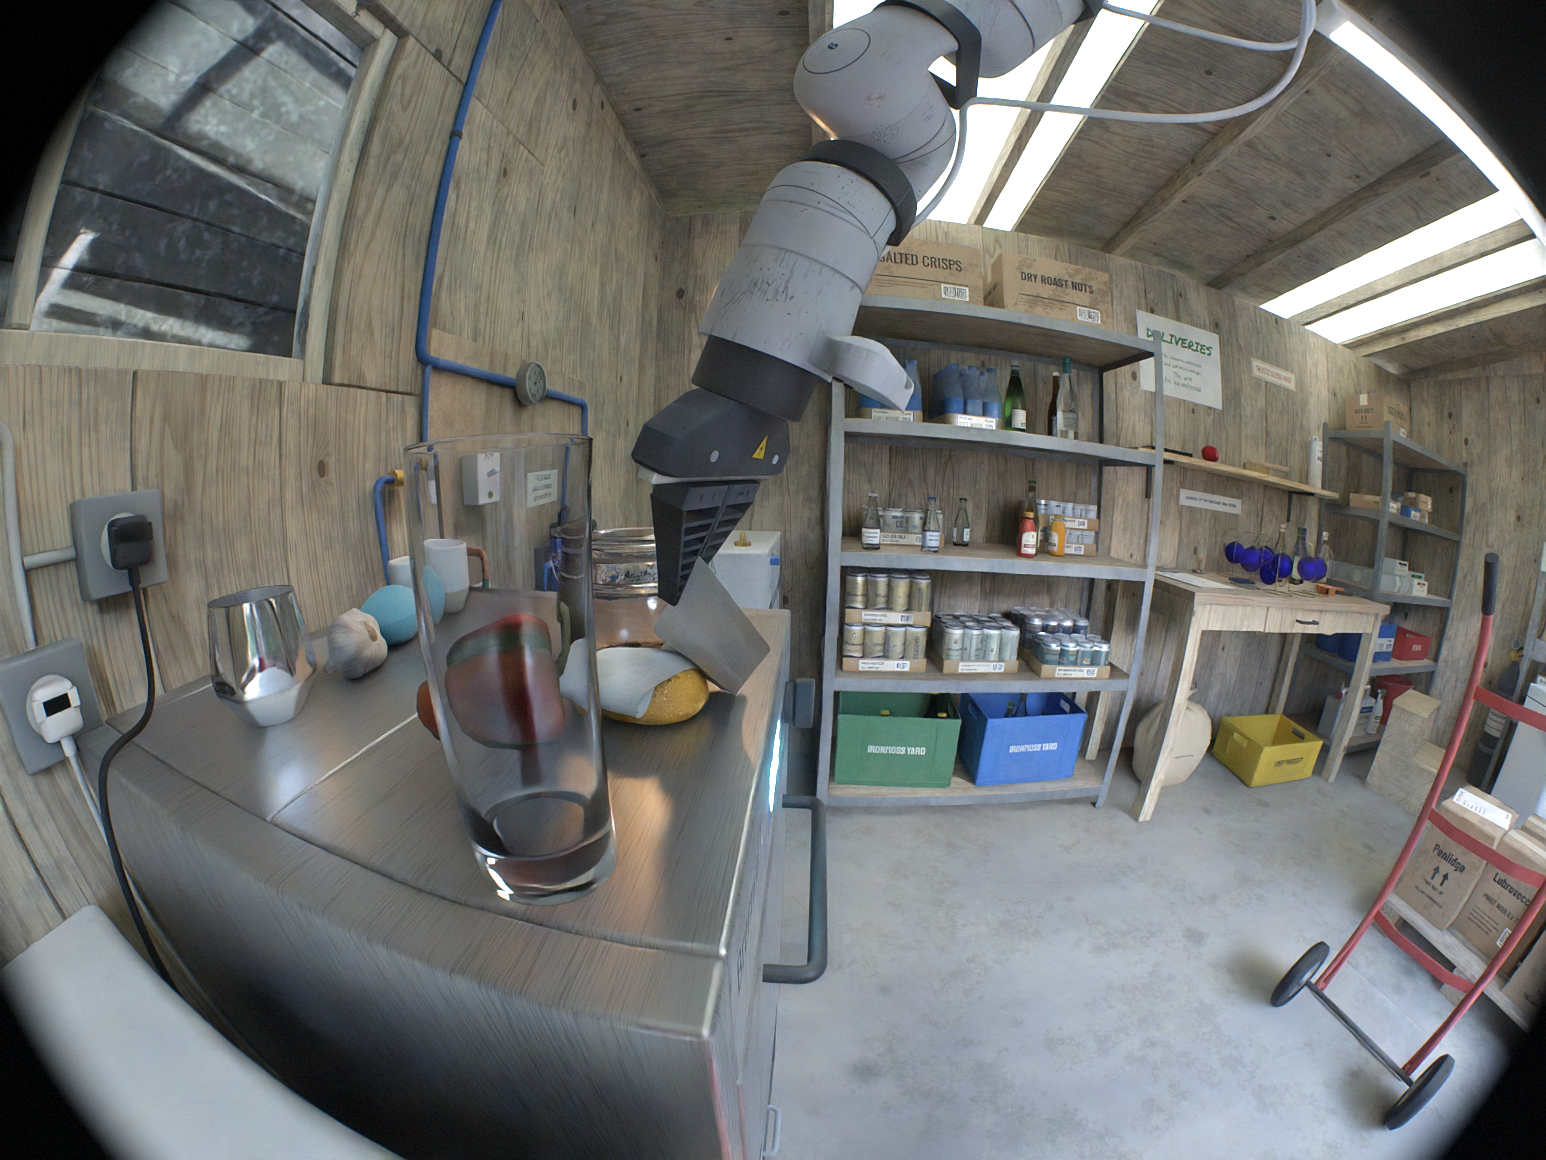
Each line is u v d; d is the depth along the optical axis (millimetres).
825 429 1880
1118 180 1201
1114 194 1287
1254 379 1634
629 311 1520
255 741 226
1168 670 1985
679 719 315
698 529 290
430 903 149
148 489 241
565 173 924
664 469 220
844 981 1039
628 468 1684
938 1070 766
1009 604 1976
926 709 1965
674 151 1370
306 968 142
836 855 1531
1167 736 1445
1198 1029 680
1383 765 1238
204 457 303
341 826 177
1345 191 690
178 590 286
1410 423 1495
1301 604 1274
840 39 154
